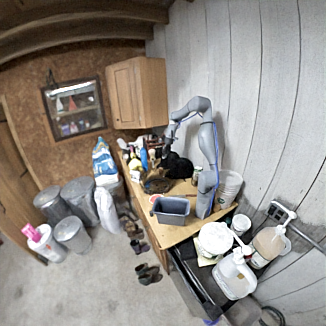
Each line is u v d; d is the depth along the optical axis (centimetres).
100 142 162.2
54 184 159.7
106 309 77.9
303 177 39.9
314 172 34.8
